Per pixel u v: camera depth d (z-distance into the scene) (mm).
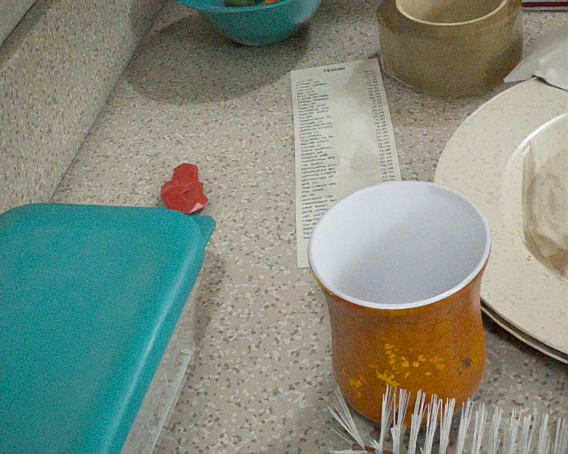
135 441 408
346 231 432
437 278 452
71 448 362
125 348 400
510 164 542
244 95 691
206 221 468
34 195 602
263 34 718
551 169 550
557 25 703
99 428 368
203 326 512
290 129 647
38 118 607
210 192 605
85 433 367
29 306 434
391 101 655
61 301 433
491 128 567
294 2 697
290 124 651
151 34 792
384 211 437
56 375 397
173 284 427
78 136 666
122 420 372
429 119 631
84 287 439
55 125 631
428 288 461
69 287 440
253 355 490
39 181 609
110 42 719
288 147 630
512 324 450
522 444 378
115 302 427
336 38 736
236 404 466
